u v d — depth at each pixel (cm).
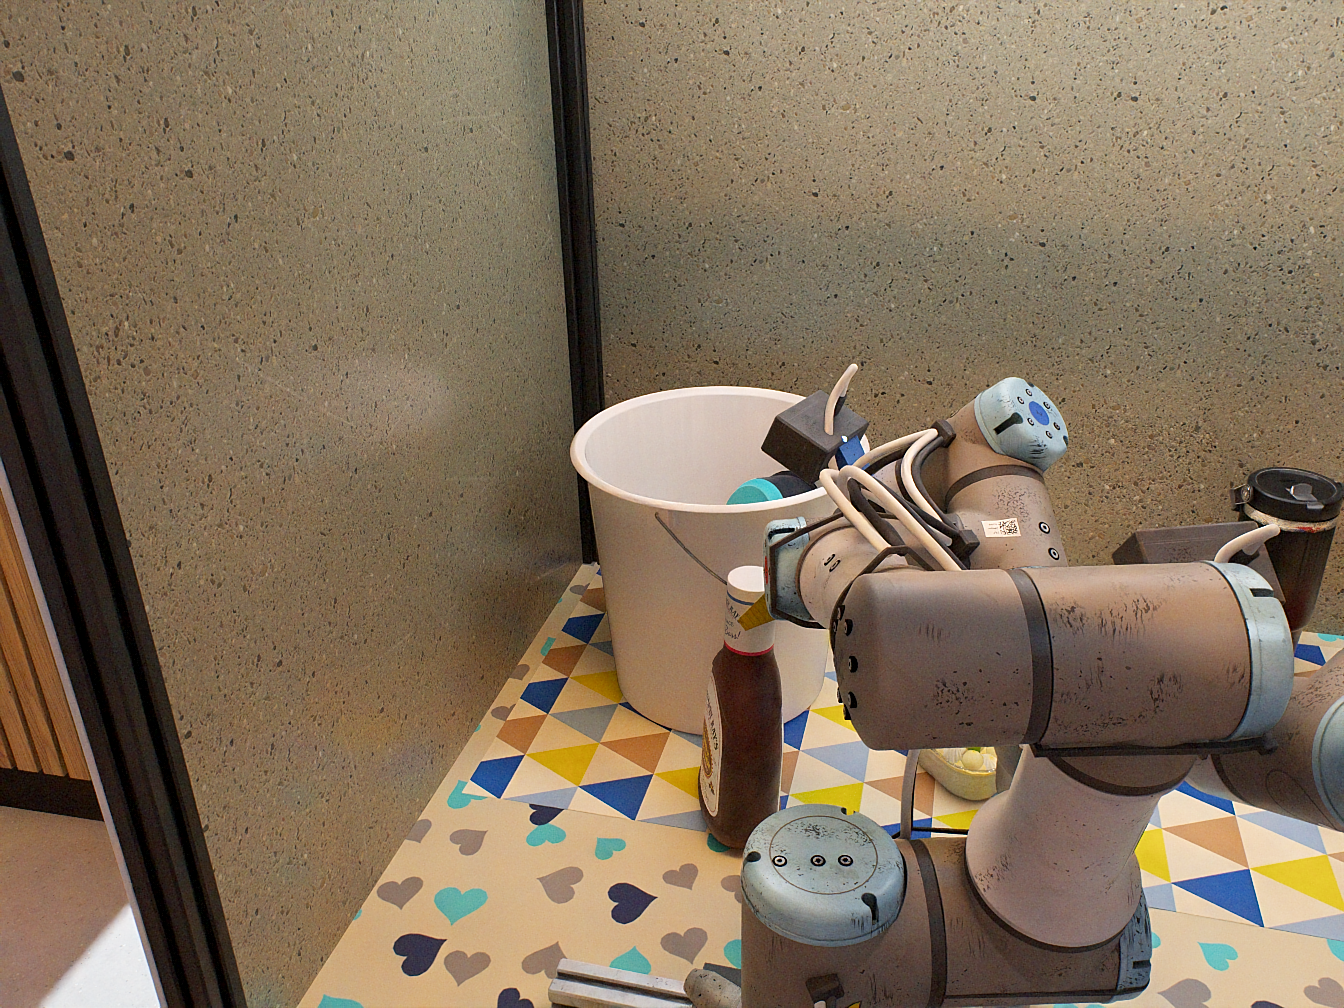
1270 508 107.1
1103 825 54.1
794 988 63.3
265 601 76.1
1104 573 48.9
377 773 93.9
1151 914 91.5
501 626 117.3
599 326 129.7
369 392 86.8
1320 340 112.5
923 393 124.4
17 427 53.7
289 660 79.6
